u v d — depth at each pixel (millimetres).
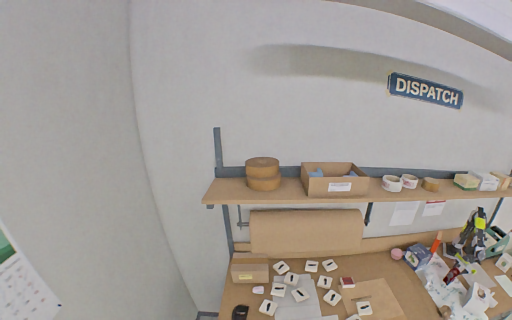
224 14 723
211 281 1498
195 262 1396
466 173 1080
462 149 1067
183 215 1205
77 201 552
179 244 1314
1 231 267
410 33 763
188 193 1138
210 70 846
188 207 1180
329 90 916
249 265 1141
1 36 210
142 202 1013
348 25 763
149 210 1085
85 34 462
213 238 1294
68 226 502
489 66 799
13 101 280
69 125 492
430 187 906
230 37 779
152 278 1046
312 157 1073
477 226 975
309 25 766
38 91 348
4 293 248
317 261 1330
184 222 1230
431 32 748
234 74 864
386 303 983
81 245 556
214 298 1610
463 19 270
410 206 1248
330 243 971
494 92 875
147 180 1067
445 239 1398
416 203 1240
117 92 730
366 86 905
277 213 976
